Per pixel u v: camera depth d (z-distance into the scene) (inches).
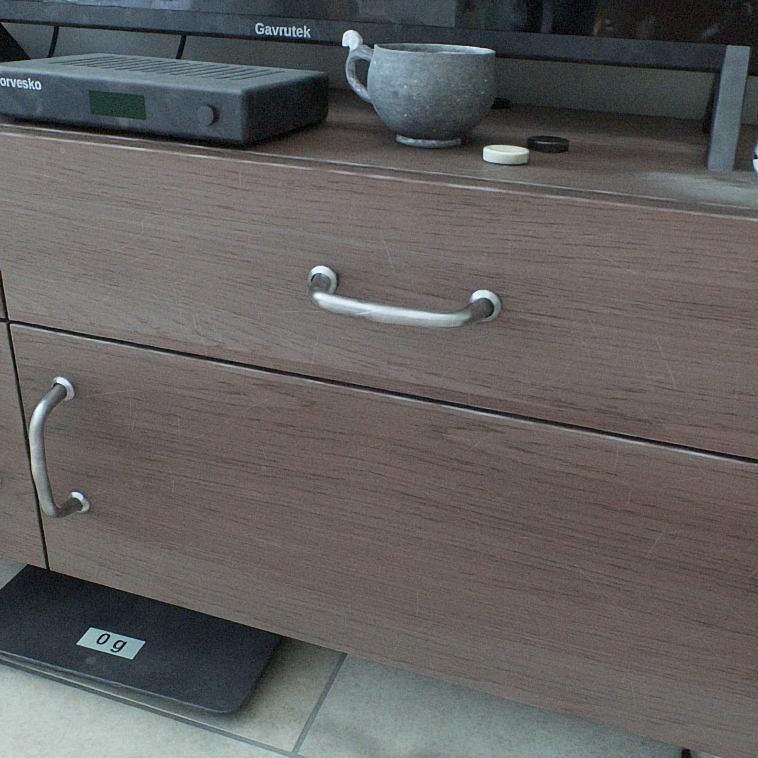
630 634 23.20
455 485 23.04
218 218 22.00
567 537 22.57
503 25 25.25
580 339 20.17
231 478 25.56
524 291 20.13
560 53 25.08
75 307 24.78
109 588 33.90
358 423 23.24
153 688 29.30
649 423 20.49
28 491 28.76
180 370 24.48
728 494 20.58
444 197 19.82
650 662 23.37
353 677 31.36
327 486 24.49
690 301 18.97
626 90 31.64
